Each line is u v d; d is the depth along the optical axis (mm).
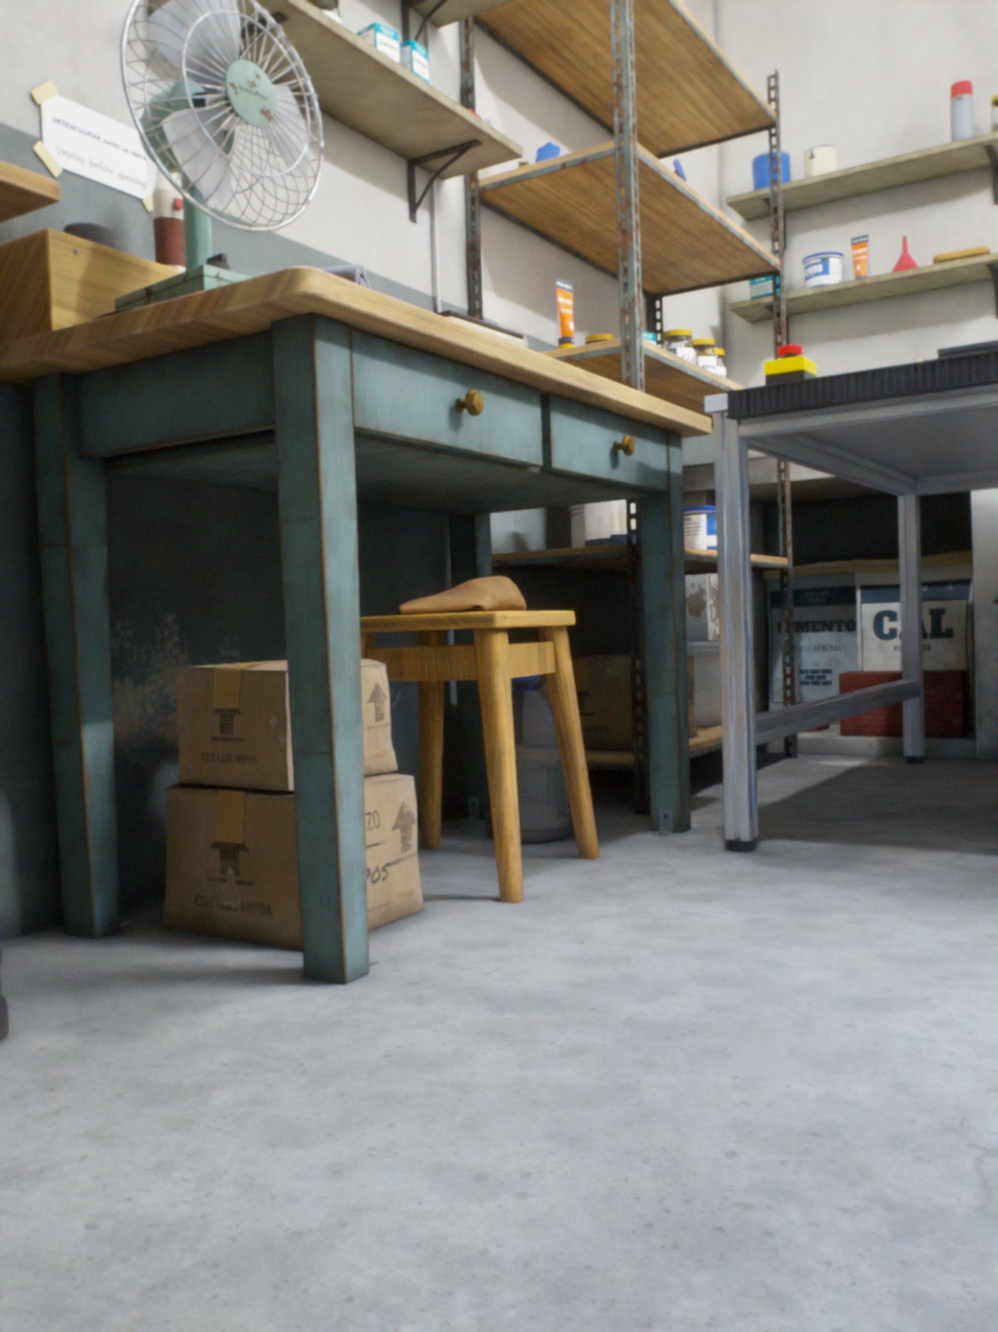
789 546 3114
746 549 1894
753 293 3652
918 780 2639
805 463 2242
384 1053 1050
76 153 1603
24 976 1333
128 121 1688
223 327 1275
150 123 1336
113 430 1437
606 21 2537
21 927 1515
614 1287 668
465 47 2446
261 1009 1186
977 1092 920
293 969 1323
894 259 3535
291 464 1251
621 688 2399
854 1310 637
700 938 1393
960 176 3422
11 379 1490
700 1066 994
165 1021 1159
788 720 2060
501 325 2591
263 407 1299
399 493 1882
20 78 1532
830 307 3631
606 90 2866
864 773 2786
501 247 2599
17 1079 1019
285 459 1256
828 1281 666
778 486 3135
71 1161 854
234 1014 1173
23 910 1518
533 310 2722
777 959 1296
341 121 2100
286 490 1257
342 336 1267
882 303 3560
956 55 3412
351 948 1267
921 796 2408
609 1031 1086
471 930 1467
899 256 3526
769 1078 962
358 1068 1016
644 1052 1030
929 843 1916
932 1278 665
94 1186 814
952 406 1677
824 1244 705
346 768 1263
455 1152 847
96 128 1633
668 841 2013
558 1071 993
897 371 1683
